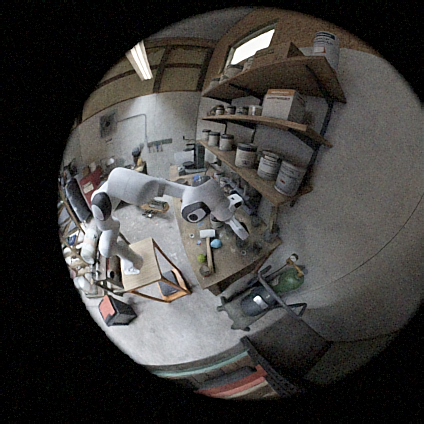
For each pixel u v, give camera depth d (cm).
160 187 31.8
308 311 79.2
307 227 69.0
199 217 35.7
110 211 16.3
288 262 66.4
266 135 75.0
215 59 86.1
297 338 65.7
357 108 23.9
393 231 23.6
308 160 57.1
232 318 60.9
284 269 97.6
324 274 62.2
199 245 71.3
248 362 25.9
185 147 234.5
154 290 79.3
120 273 53.4
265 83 39.5
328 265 59.2
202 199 34.2
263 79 34.7
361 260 39.6
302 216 70.5
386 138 18.7
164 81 90.0
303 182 62.2
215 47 68.8
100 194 11.6
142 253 51.8
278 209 78.9
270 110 35.7
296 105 30.6
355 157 35.7
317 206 60.2
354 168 37.8
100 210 11.7
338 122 35.6
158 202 149.9
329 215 55.0
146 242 59.7
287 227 83.4
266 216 100.0
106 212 14.2
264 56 19.7
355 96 20.8
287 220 81.8
